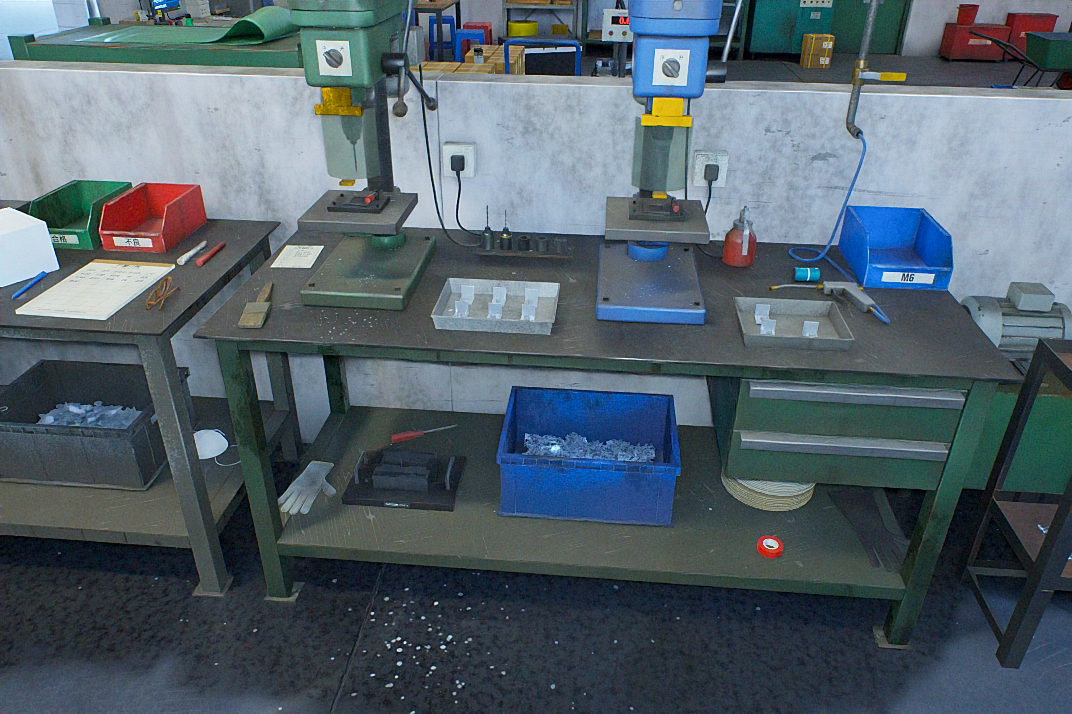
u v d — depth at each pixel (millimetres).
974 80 8719
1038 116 2013
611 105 2092
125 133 2246
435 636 2016
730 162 2137
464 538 2038
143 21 5822
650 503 2054
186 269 2004
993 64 9645
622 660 1958
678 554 1996
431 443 2395
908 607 1937
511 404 2218
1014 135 2040
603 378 2498
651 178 1892
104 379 2404
